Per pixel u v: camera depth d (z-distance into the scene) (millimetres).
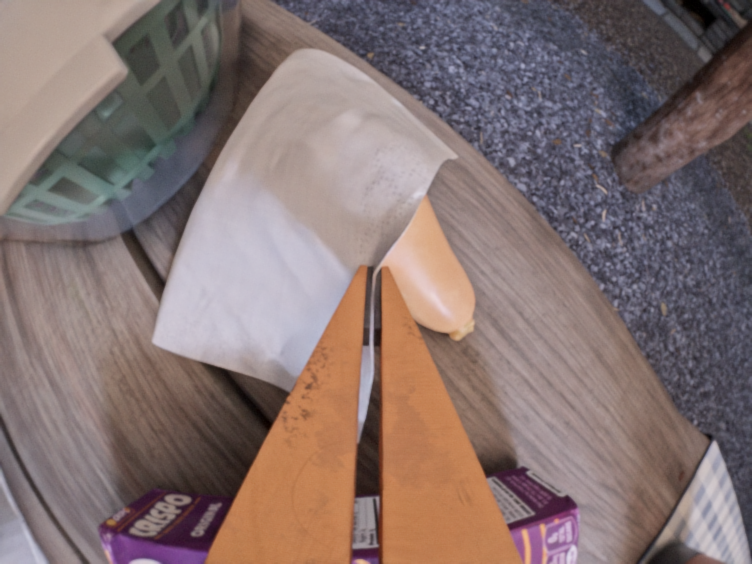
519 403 173
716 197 1172
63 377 153
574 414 174
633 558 152
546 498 117
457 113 1086
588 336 183
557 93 1154
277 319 151
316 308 139
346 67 172
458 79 1127
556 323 183
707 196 1166
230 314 157
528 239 192
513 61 1171
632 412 176
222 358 162
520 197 198
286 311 148
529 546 97
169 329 157
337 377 73
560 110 1139
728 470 911
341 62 174
